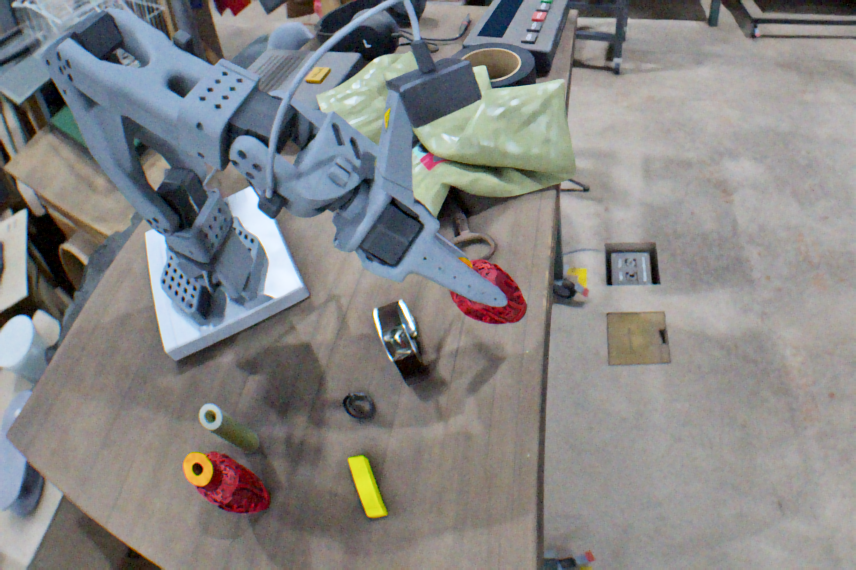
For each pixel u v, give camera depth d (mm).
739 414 795
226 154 166
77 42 120
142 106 137
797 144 1784
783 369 905
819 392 833
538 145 426
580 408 799
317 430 168
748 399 832
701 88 2147
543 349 275
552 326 1003
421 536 124
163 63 161
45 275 393
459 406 220
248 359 194
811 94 2143
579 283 1141
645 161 1653
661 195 1496
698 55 2445
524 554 129
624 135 1787
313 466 142
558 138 437
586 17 2783
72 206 404
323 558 82
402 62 480
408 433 191
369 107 428
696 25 2793
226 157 167
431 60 224
